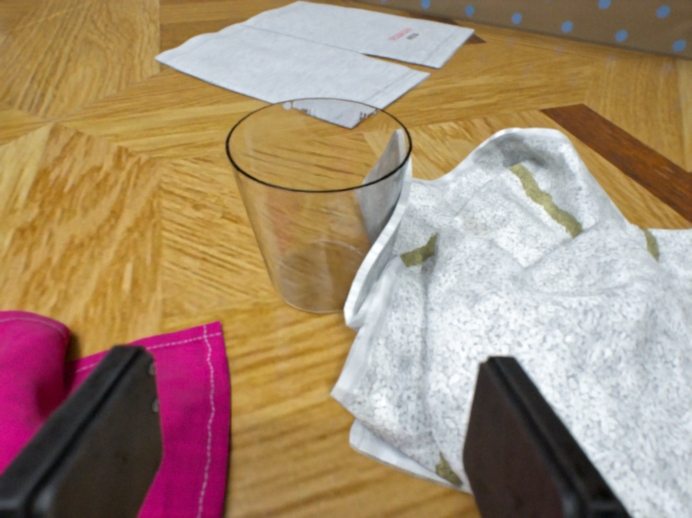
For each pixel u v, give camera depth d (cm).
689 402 15.7
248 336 21.7
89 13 58.7
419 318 19.3
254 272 24.8
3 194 29.5
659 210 30.0
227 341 21.4
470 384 15.5
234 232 27.2
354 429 18.0
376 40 52.3
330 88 42.1
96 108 38.8
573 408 14.4
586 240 20.8
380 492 16.7
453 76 45.9
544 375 14.9
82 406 7.0
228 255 25.8
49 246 25.9
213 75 43.6
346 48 50.1
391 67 46.2
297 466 17.3
